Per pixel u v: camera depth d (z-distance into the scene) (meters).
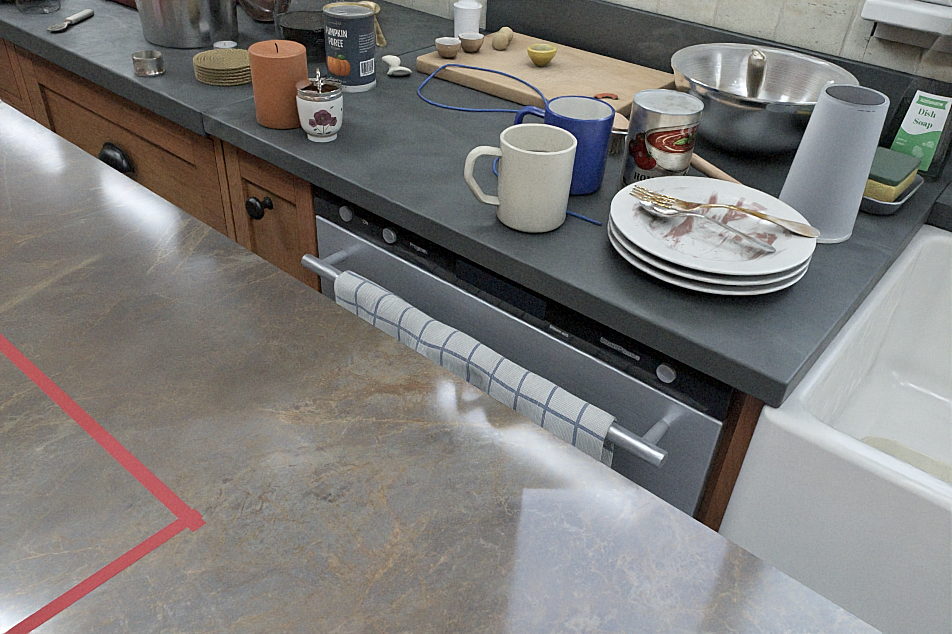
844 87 0.827
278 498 0.654
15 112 1.295
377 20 1.508
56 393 0.744
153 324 0.841
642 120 0.873
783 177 1.004
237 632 0.553
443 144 1.034
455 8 1.349
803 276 0.804
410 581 0.594
